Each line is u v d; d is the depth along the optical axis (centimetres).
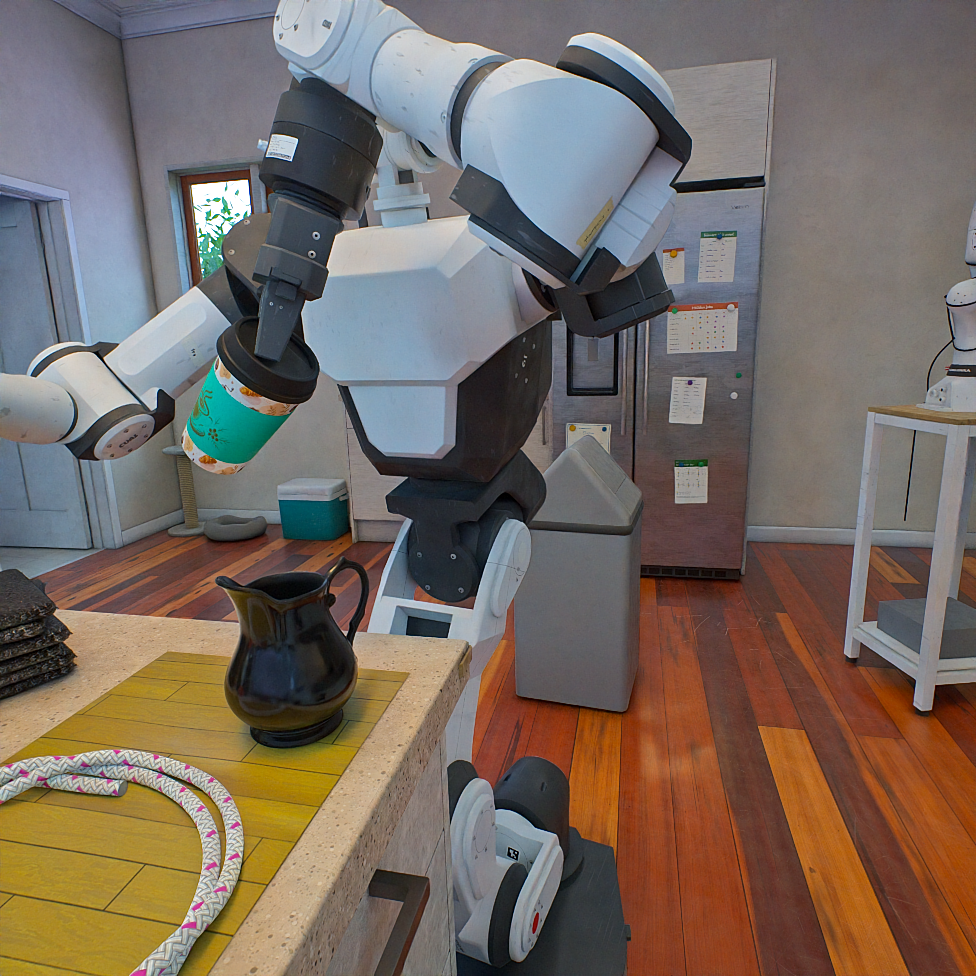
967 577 313.6
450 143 42.0
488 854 82.3
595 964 107.3
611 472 210.1
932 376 340.4
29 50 337.4
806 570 329.2
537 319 73.8
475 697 87.9
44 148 347.1
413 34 45.6
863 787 171.8
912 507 356.2
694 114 285.9
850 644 234.8
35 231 360.0
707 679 227.9
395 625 85.8
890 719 201.3
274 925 31.5
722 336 290.6
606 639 203.2
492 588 83.0
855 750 187.0
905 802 165.9
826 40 318.9
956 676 200.2
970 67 308.8
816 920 133.4
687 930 132.0
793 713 206.1
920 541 358.0
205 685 54.0
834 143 327.4
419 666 56.3
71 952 30.3
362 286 69.5
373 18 45.9
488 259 66.1
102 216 385.6
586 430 313.0
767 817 162.2
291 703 43.0
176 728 48.0
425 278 66.2
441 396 72.5
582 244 41.4
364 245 70.3
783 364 354.8
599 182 39.2
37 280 365.3
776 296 348.3
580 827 160.7
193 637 63.4
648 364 294.8
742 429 297.3
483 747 193.5
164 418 82.1
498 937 97.9
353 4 45.9
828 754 185.6
